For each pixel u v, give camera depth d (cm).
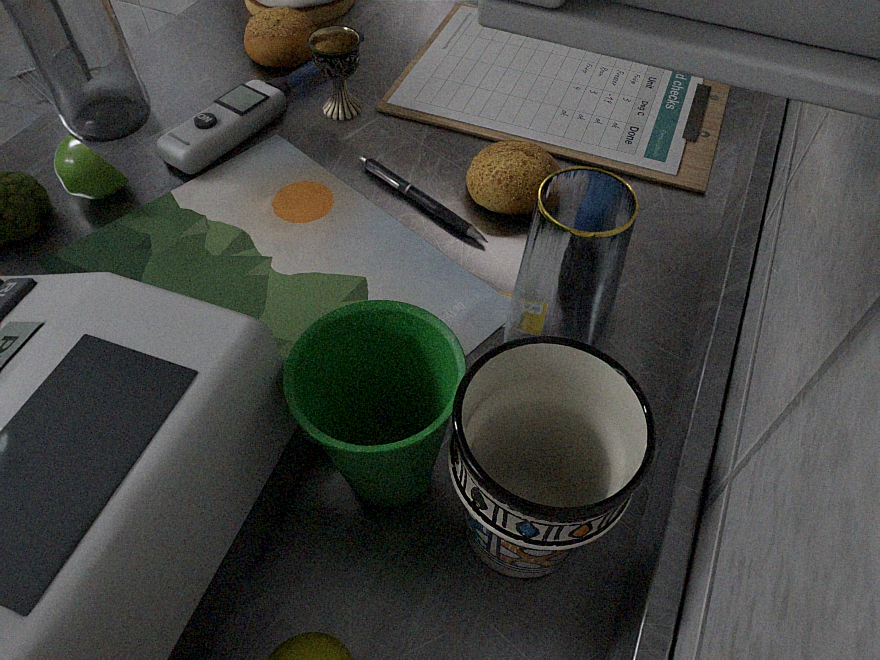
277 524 36.8
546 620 33.9
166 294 29.2
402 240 50.1
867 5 14.2
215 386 26.5
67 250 49.1
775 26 15.2
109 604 22.6
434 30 68.7
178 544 26.0
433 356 33.6
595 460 33.0
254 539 33.4
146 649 25.9
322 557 35.7
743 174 48.0
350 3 70.7
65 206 52.1
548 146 56.7
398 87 61.5
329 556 35.7
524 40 66.7
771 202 42.1
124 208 52.0
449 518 37.1
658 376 43.0
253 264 48.5
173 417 25.4
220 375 26.8
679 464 31.7
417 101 60.2
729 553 24.3
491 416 32.5
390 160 55.9
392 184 53.0
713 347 35.8
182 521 25.8
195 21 69.3
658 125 58.4
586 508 25.1
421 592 34.7
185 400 25.9
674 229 51.3
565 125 58.2
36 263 48.4
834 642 14.4
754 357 31.5
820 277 25.3
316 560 35.6
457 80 62.3
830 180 29.1
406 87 61.5
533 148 51.6
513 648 33.1
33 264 48.3
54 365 26.8
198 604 29.6
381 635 33.4
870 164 24.1
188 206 52.1
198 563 28.1
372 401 37.7
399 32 68.4
